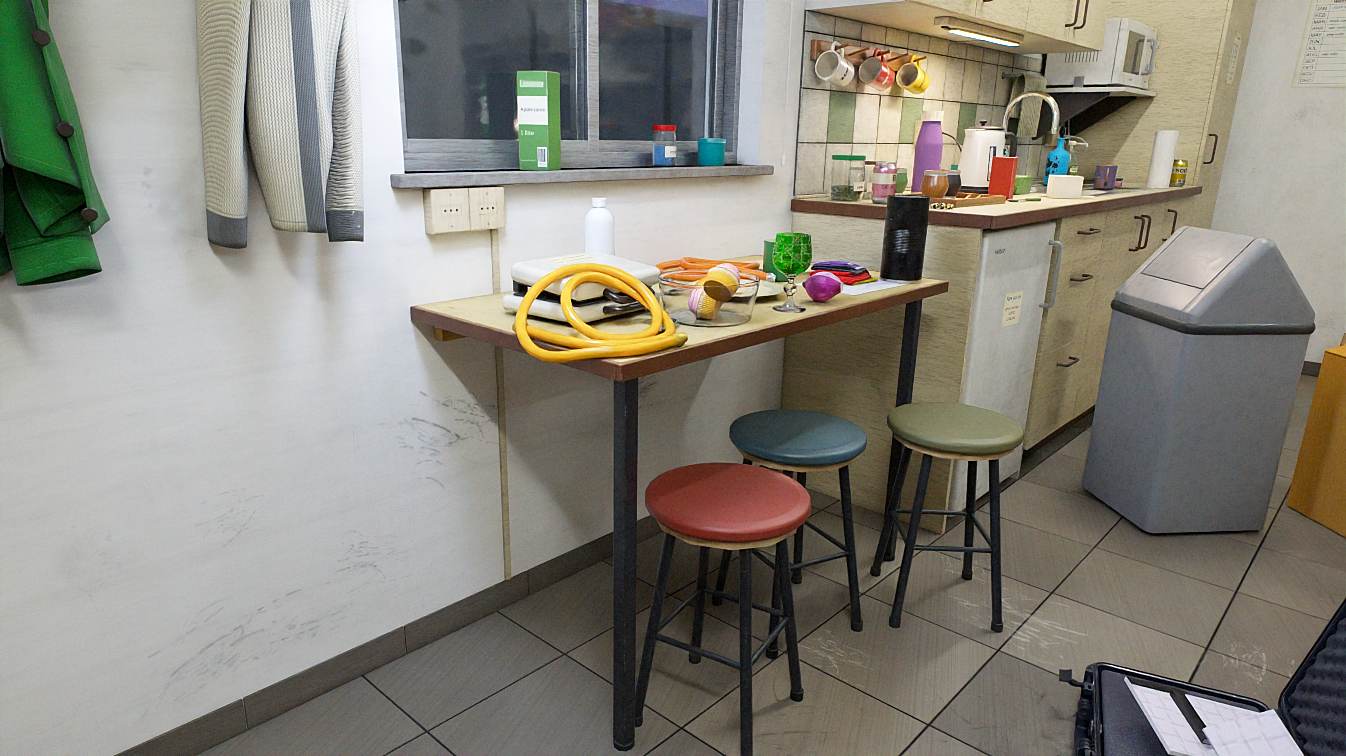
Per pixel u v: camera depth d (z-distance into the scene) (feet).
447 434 5.777
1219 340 7.339
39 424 4.018
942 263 7.314
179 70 4.142
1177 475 7.690
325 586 5.328
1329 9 12.473
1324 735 4.532
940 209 7.379
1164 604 6.742
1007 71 11.208
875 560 7.041
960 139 10.591
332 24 4.227
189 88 4.190
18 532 4.046
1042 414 9.149
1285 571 7.303
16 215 3.610
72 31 3.799
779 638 6.180
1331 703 4.605
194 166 4.279
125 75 3.982
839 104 8.429
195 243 4.357
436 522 5.864
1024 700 5.553
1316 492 8.256
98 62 3.894
